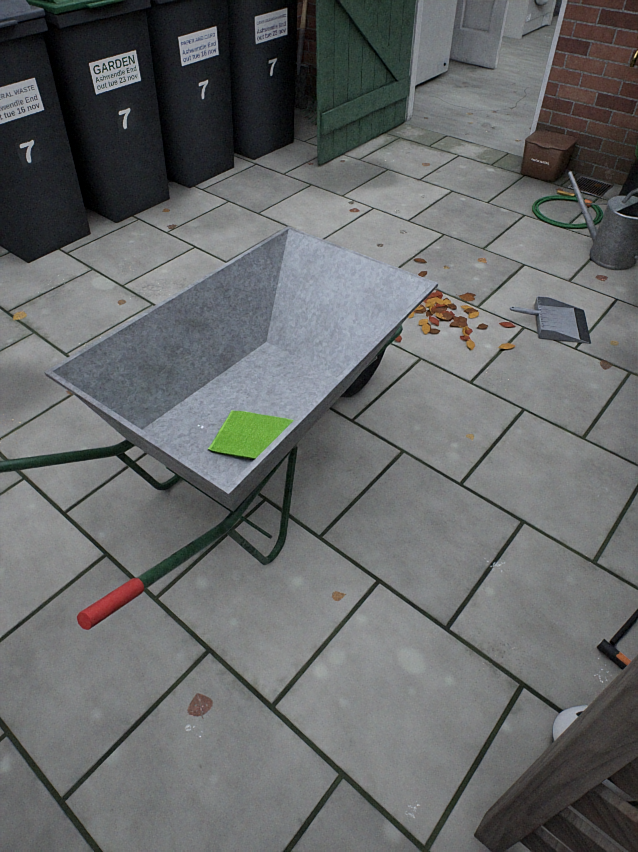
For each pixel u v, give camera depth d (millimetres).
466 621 1639
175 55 2975
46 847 1290
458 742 1429
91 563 1773
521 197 3381
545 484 1965
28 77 2497
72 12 2473
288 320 1925
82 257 2964
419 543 1813
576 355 2419
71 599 1692
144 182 3200
